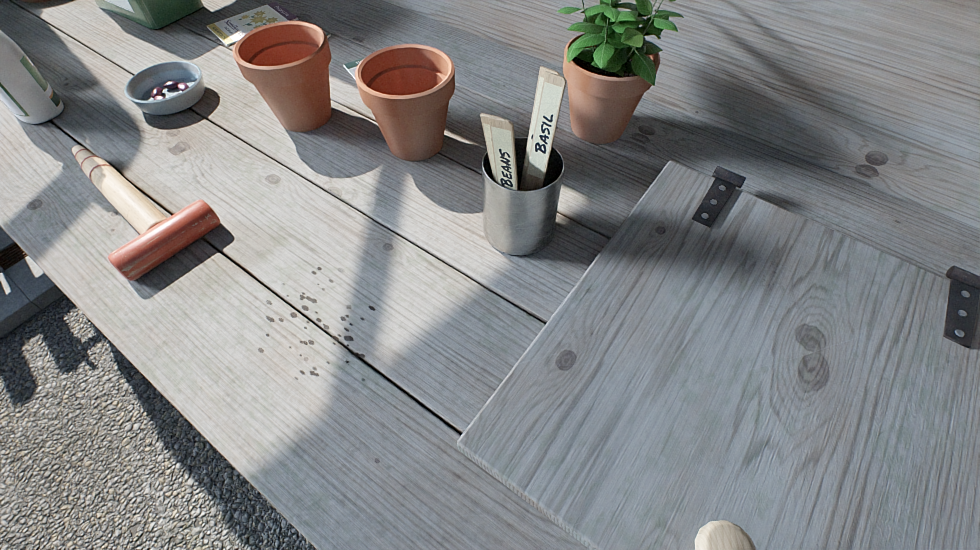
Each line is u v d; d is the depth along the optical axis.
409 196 0.505
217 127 0.577
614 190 0.510
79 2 0.780
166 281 0.440
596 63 0.471
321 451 0.350
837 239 0.448
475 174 0.525
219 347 0.400
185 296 0.430
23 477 1.144
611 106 0.503
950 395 0.356
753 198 0.480
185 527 1.083
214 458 1.175
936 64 0.416
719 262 0.431
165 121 0.584
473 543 0.314
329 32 0.711
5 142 0.563
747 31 0.491
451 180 0.520
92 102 0.610
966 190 0.464
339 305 0.425
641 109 0.596
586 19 0.482
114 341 0.403
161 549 1.056
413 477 0.339
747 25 0.487
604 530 0.304
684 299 0.408
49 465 1.162
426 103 0.465
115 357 1.338
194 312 0.420
